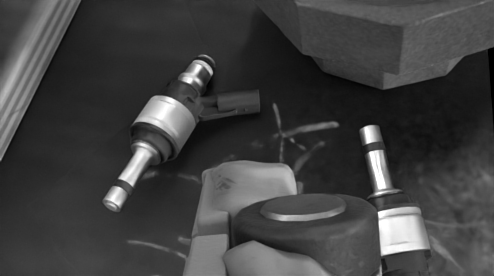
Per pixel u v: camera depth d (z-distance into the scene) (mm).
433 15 194
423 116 244
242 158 246
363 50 211
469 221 222
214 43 274
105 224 240
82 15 293
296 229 59
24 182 254
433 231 222
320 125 248
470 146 235
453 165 233
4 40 266
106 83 272
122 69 274
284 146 246
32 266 236
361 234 60
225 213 71
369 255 61
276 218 63
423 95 248
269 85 260
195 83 251
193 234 71
